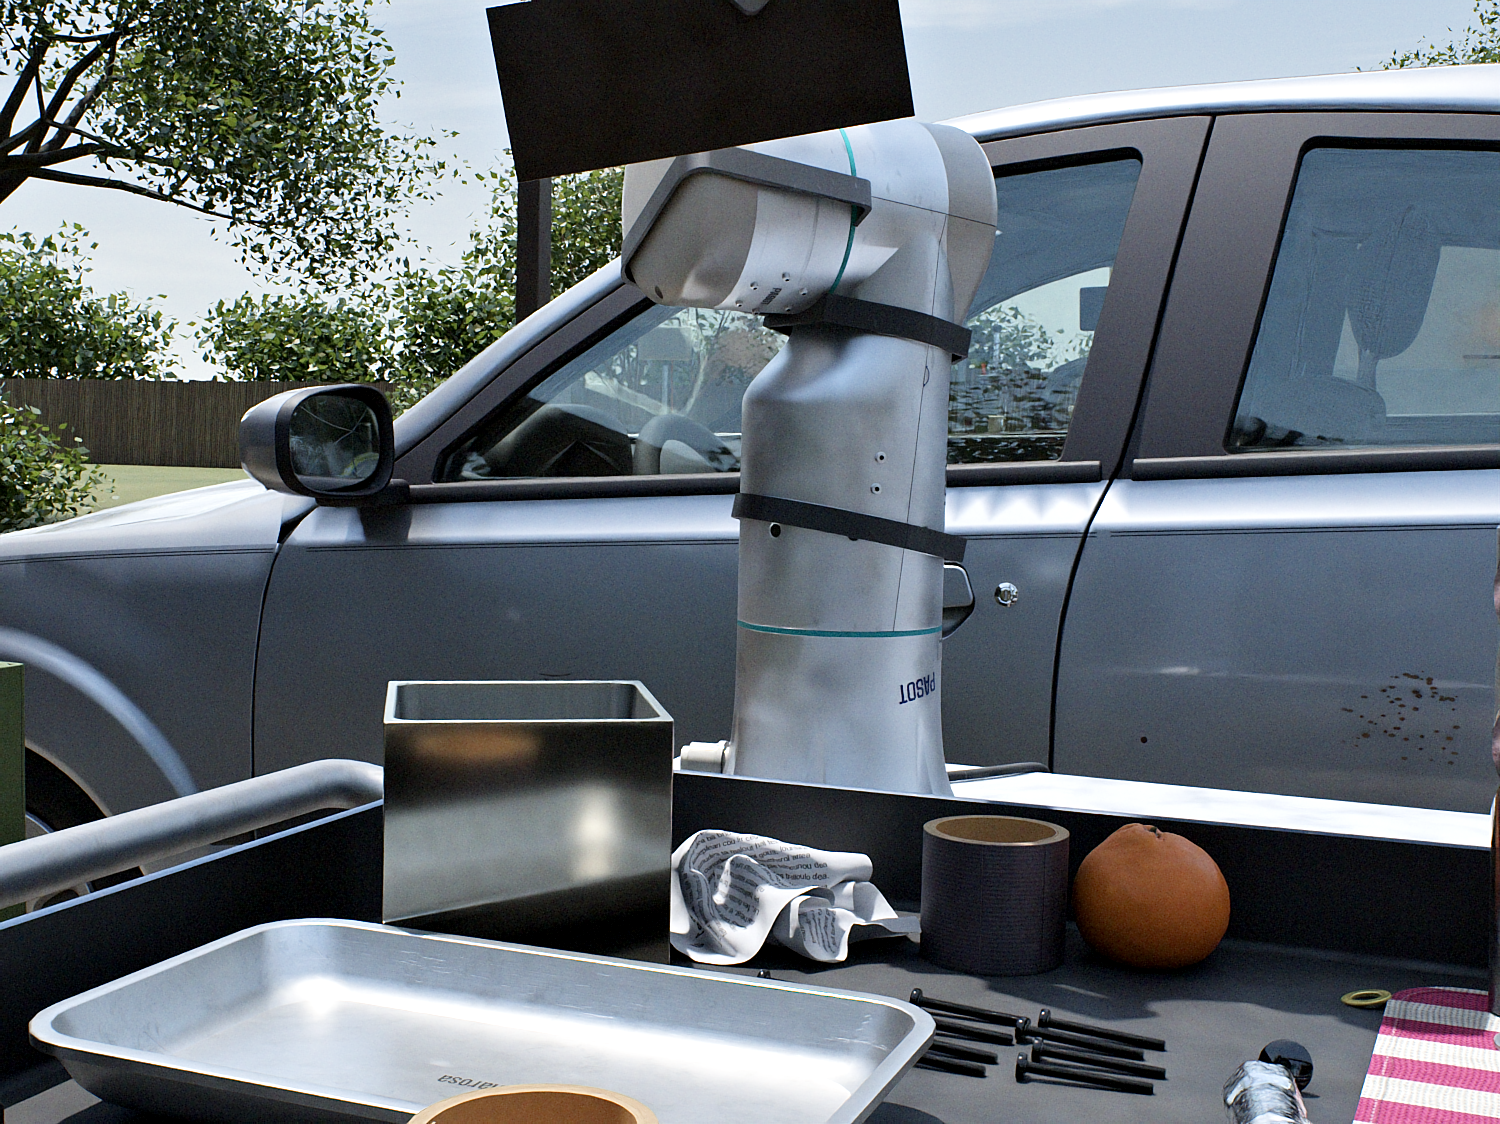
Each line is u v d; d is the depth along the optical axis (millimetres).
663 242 997
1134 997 649
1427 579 1736
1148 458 1881
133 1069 474
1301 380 2008
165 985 551
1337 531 1769
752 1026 549
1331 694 1766
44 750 2352
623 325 2179
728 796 795
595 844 622
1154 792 1194
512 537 2113
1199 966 689
